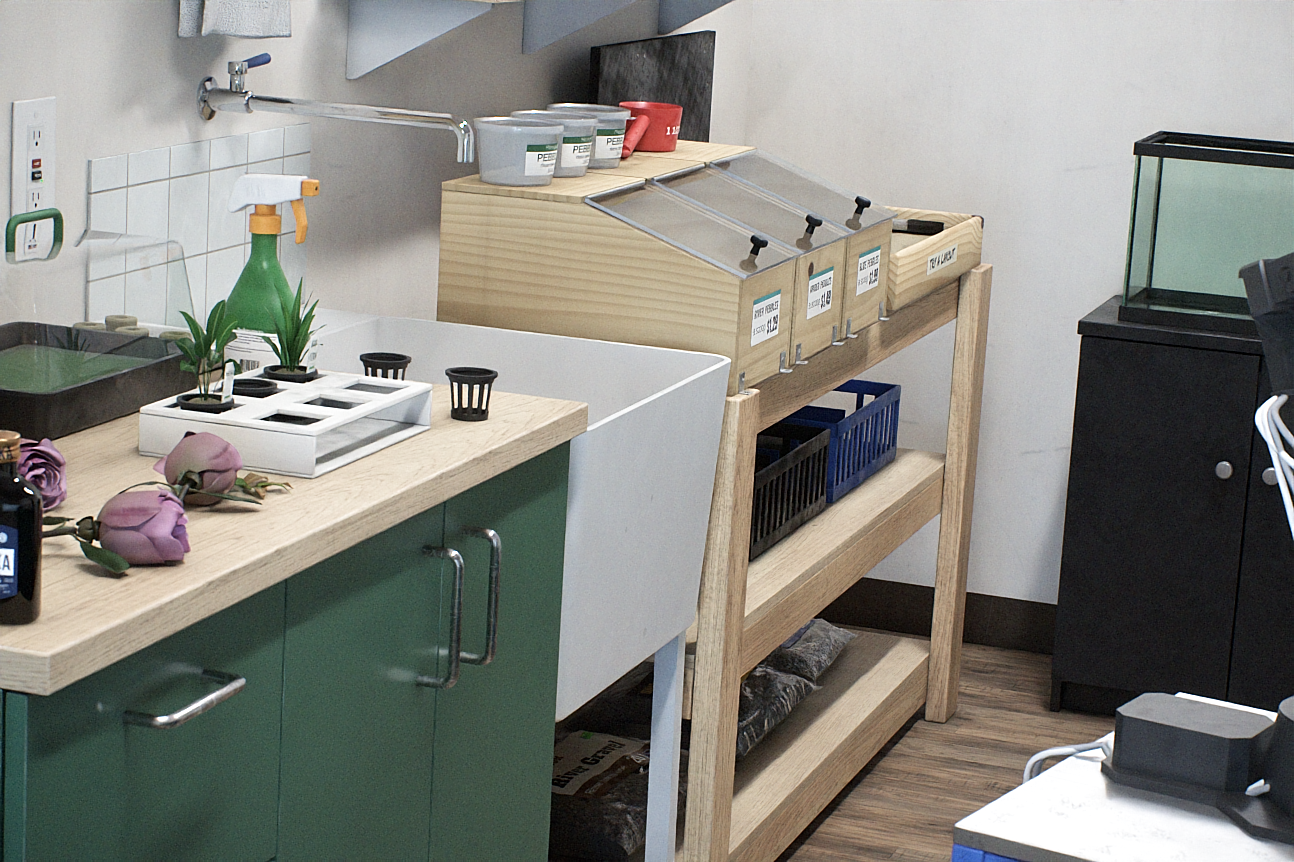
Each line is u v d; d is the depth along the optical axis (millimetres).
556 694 3177
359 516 2577
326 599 2575
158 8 3396
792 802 4340
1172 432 5044
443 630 2844
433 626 2819
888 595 5676
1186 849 2225
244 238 3660
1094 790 2352
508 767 3063
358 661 2658
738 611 3806
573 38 4683
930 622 5656
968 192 5491
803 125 5576
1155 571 5095
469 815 2972
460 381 2965
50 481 2499
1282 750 2302
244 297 3067
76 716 2176
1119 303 5276
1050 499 5538
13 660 2101
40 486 2493
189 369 2757
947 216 5003
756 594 4096
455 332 3775
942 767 4870
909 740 5005
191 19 3385
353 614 2635
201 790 2388
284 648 2508
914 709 5043
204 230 3557
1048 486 5535
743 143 5617
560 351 3730
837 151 5562
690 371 3675
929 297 4778
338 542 2541
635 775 4124
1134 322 5072
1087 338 5065
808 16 5536
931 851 4461
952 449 5020
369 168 4004
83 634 2143
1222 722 2370
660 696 3708
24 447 2498
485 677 2967
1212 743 2337
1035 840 2225
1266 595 5037
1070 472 5116
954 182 5496
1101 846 2220
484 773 2998
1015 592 5592
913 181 5522
